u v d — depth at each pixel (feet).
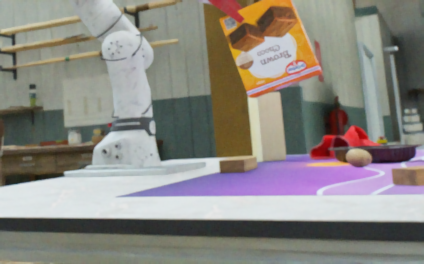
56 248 2.749
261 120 6.195
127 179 4.855
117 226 2.533
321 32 18.168
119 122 5.739
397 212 2.189
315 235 2.138
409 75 38.348
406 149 4.783
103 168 5.697
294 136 14.346
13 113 18.711
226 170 4.810
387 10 39.290
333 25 20.602
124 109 5.728
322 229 2.128
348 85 22.130
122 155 5.660
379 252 2.061
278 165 5.389
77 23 17.764
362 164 4.466
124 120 5.704
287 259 2.239
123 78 5.695
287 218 2.212
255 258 2.293
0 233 2.878
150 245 2.486
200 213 2.504
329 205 2.499
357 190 2.964
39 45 17.815
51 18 18.249
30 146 17.499
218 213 2.469
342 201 2.602
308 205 2.541
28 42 18.625
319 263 2.156
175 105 15.965
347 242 2.113
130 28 6.034
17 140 18.551
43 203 3.338
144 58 5.834
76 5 6.062
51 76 18.084
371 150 4.801
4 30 18.601
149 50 5.991
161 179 4.614
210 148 15.386
